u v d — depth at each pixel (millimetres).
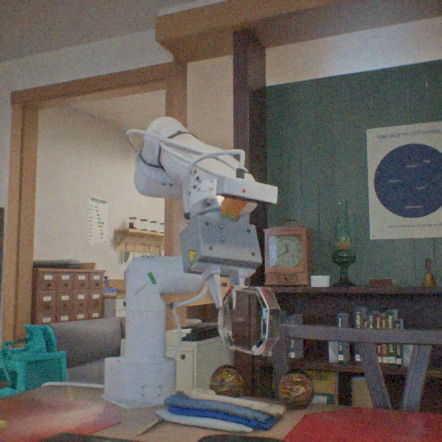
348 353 2505
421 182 2582
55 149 4287
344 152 2749
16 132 3445
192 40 2842
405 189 2609
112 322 3637
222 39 2832
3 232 3422
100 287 4054
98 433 825
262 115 2844
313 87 2851
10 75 3541
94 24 3060
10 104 3514
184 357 2263
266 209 2831
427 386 2443
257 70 2805
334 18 2608
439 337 1054
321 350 2652
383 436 796
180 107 3054
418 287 2248
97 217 4742
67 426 856
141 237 5353
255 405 871
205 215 806
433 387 2433
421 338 1064
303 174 2825
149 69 3076
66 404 1007
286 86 2917
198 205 807
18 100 3462
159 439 793
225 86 4053
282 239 2633
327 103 2812
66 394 1106
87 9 2890
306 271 2535
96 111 4644
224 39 2832
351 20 2629
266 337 679
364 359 1090
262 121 2840
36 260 3923
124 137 5195
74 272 3892
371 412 938
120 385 1019
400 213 2607
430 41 3296
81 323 3404
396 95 2673
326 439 782
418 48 3395
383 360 2333
